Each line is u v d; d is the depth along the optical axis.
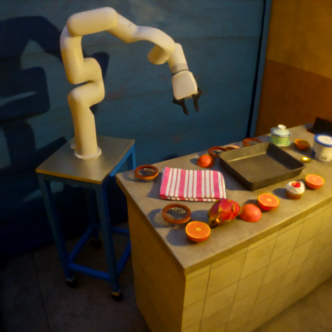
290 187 1.000
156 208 0.970
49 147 1.627
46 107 1.507
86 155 1.315
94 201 1.969
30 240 1.858
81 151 1.307
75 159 1.313
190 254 0.798
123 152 1.370
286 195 1.029
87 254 1.896
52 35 1.346
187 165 1.206
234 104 2.150
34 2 1.235
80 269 1.535
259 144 1.266
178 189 1.043
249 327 1.355
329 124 1.485
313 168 1.191
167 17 1.584
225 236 0.857
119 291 1.558
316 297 1.580
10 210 1.684
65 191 1.816
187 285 0.864
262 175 1.136
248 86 2.136
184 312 0.941
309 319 1.460
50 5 1.275
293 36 1.759
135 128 1.846
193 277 0.858
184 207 0.931
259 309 1.291
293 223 1.025
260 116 2.232
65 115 1.589
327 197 1.016
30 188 1.688
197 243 0.834
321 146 1.204
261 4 1.832
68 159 1.312
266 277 1.137
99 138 1.498
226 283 0.983
